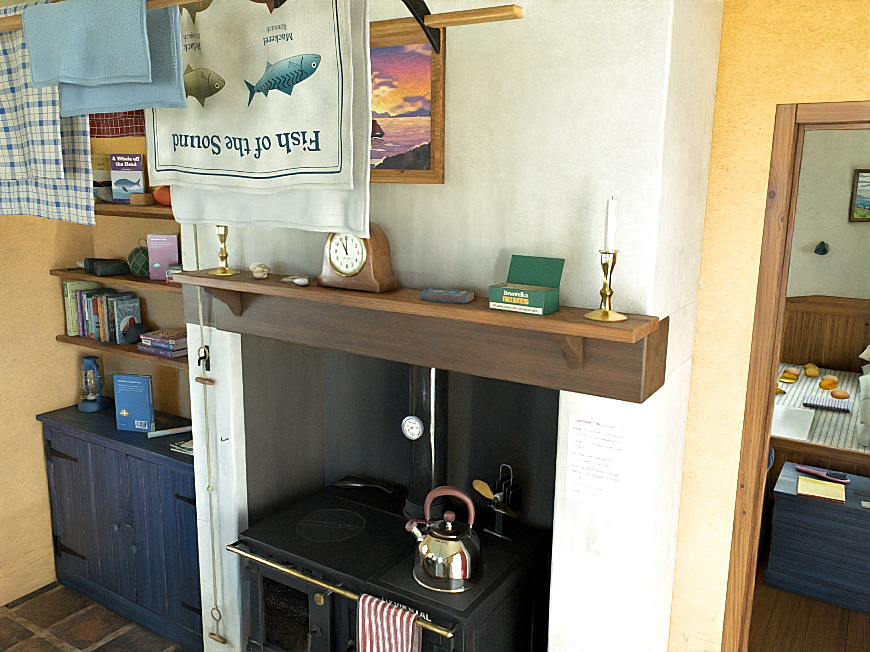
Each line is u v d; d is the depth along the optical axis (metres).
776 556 3.352
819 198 5.221
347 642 2.013
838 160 5.122
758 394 1.894
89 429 2.997
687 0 1.509
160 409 3.247
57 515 3.241
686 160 1.659
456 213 1.766
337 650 2.079
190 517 2.731
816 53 1.704
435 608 1.829
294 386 2.552
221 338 2.288
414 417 2.200
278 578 2.122
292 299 2.070
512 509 2.164
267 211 1.204
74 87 1.116
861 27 1.651
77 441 3.055
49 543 3.300
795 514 3.278
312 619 2.073
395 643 1.837
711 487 1.999
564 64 1.566
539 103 1.610
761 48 1.762
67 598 3.211
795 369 5.053
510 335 1.717
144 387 2.930
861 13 1.647
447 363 1.825
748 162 1.818
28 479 3.182
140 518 2.904
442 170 1.757
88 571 3.175
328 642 2.054
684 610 2.098
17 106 1.329
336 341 2.008
